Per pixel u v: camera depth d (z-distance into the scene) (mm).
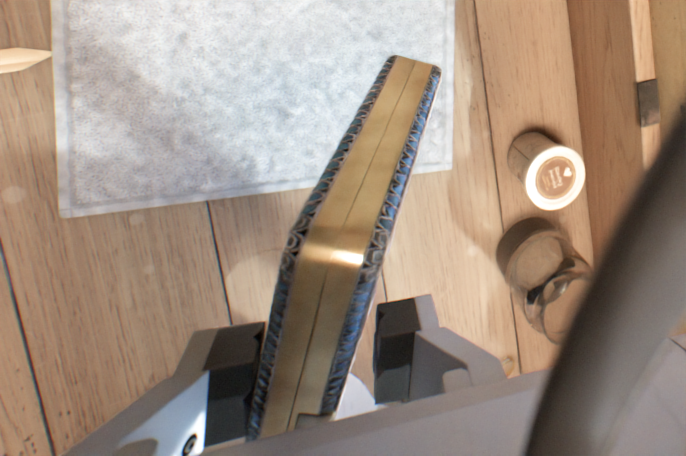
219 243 394
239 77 389
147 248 374
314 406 103
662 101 407
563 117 522
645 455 84
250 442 80
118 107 358
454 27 465
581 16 486
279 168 405
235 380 106
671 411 94
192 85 376
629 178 442
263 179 401
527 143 475
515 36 492
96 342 364
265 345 94
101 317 365
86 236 358
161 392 96
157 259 377
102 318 365
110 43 354
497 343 505
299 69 407
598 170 501
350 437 81
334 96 420
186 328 388
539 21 503
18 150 339
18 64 335
